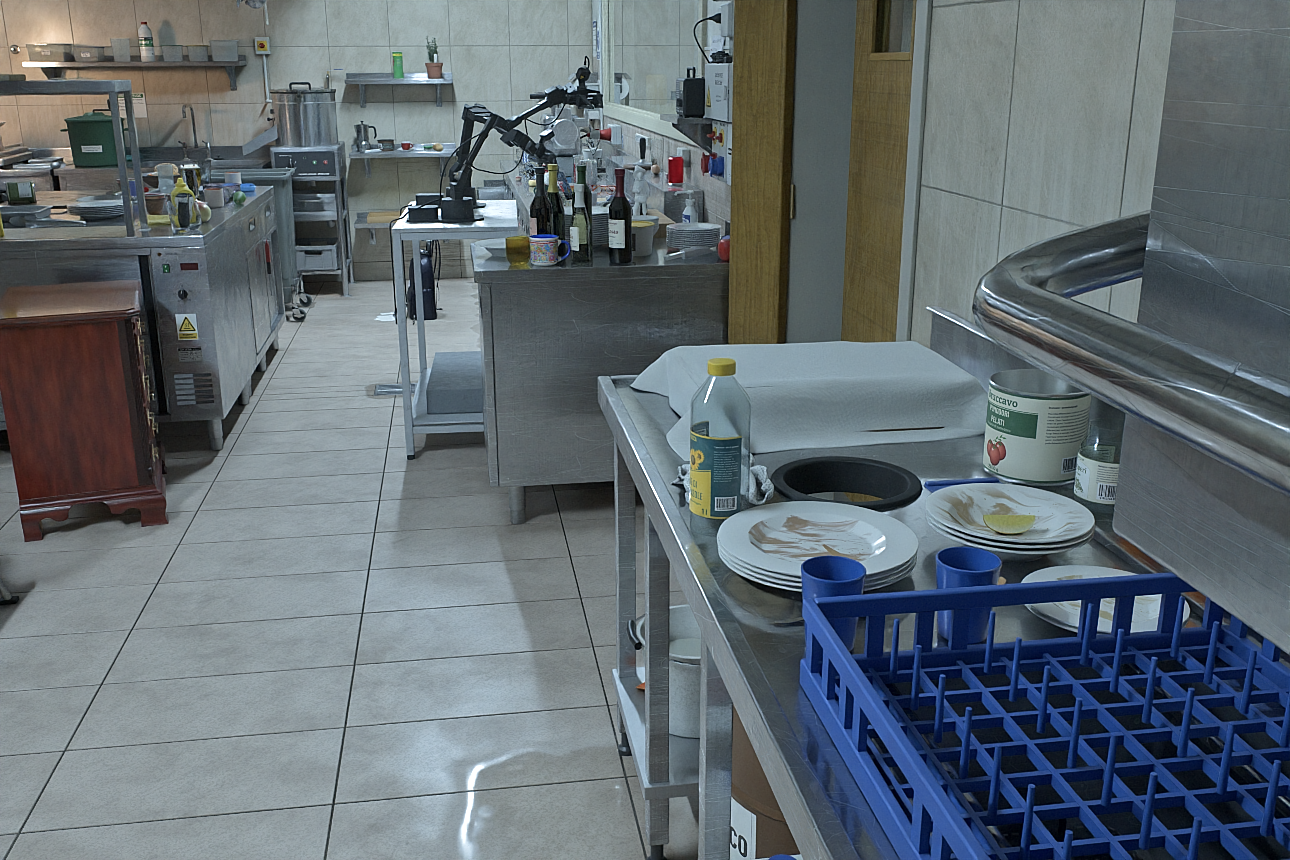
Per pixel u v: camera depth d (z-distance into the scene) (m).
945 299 2.531
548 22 8.288
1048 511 1.652
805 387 2.088
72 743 2.767
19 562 3.773
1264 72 0.397
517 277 3.783
